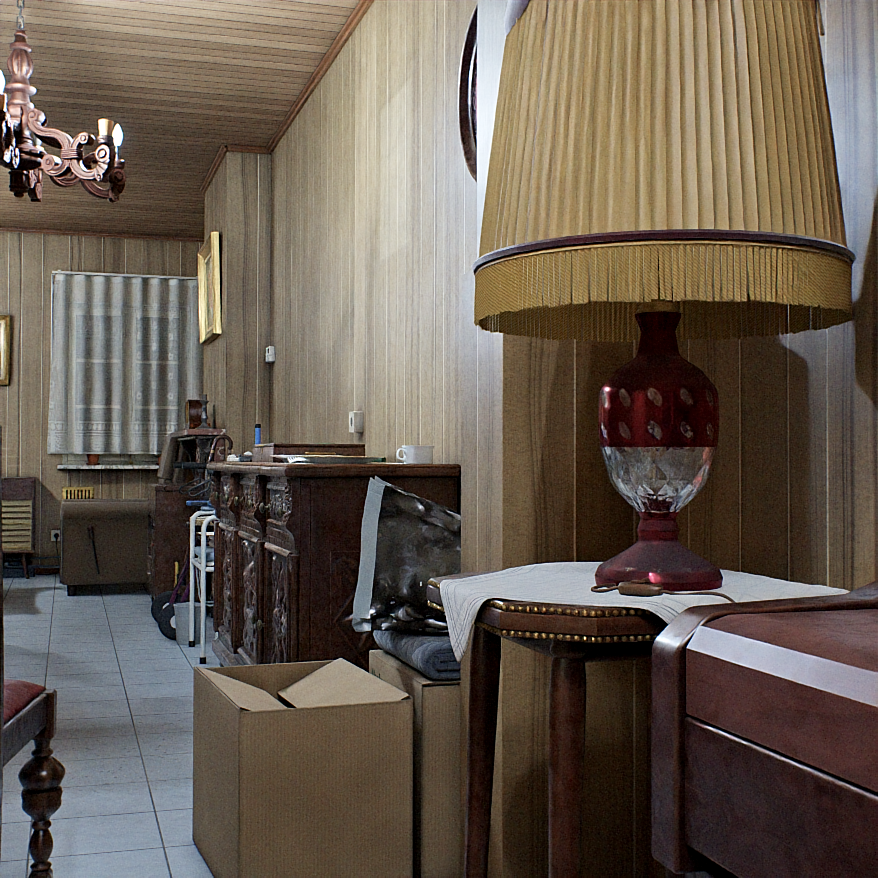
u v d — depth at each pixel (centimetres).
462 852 255.1
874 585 109.4
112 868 270.6
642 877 240.7
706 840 96.3
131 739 394.3
